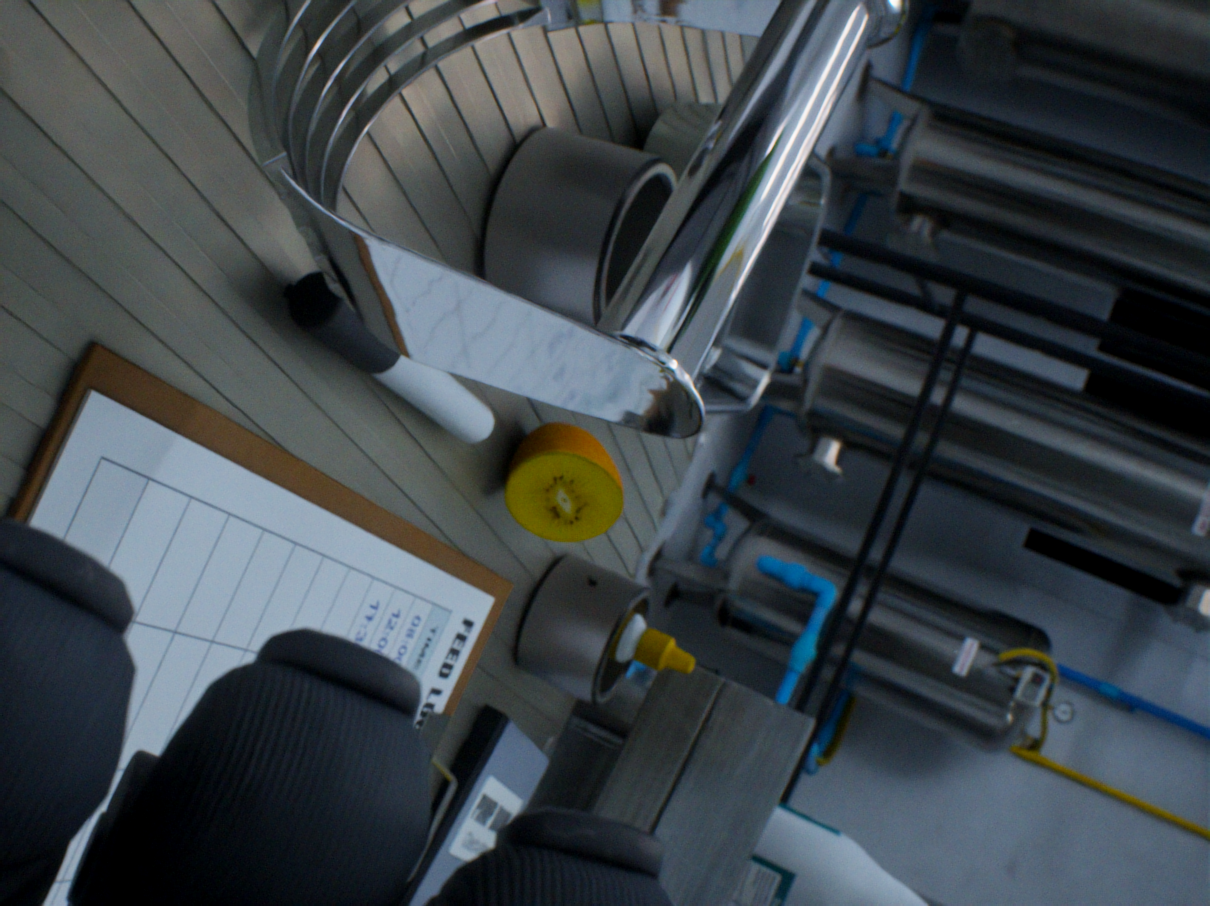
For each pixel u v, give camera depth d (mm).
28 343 257
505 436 491
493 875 60
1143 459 2809
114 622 53
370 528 416
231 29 270
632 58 456
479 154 387
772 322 666
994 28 3392
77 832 54
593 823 61
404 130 345
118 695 52
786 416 3896
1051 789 3285
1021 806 3304
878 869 746
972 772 3382
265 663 61
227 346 316
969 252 3823
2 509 270
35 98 231
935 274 1715
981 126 3206
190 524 325
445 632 506
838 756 3537
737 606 3293
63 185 248
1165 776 3175
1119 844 3171
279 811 55
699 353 233
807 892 745
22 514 271
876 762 3492
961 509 3609
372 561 424
